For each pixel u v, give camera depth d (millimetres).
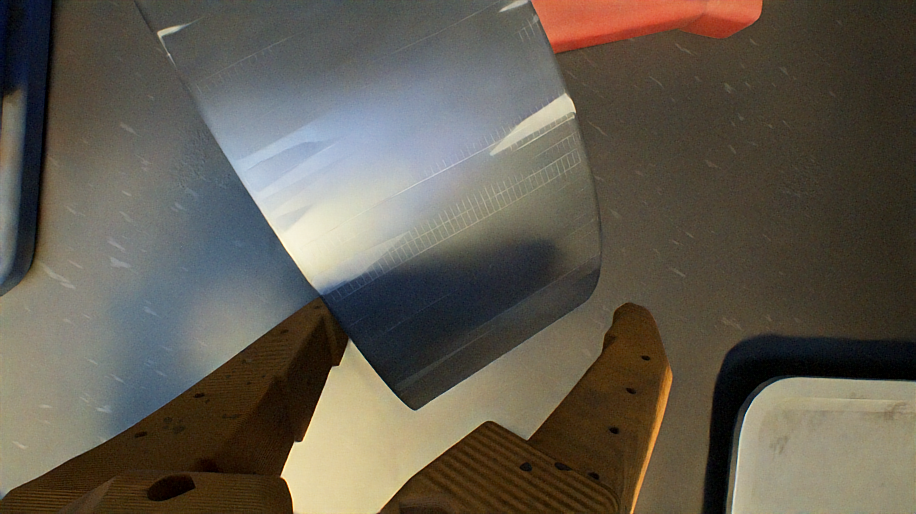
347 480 199
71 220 176
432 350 87
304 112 65
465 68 69
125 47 177
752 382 236
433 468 50
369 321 76
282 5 65
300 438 93
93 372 179
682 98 222
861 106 242
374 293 74
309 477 196
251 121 64
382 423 201
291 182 66
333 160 66
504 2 70
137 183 180
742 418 208
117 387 181
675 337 227
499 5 69
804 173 237
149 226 181
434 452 206
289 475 195
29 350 175
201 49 63
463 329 88
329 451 198
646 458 73
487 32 69
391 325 78
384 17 66
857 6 239
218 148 184
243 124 63
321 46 65
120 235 179
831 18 236
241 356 90
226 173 185
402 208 71
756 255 233
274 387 84
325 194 67
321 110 65
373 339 78
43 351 176
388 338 80
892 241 249
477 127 71
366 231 70
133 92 178
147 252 181
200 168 183
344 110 66
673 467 229
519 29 70
